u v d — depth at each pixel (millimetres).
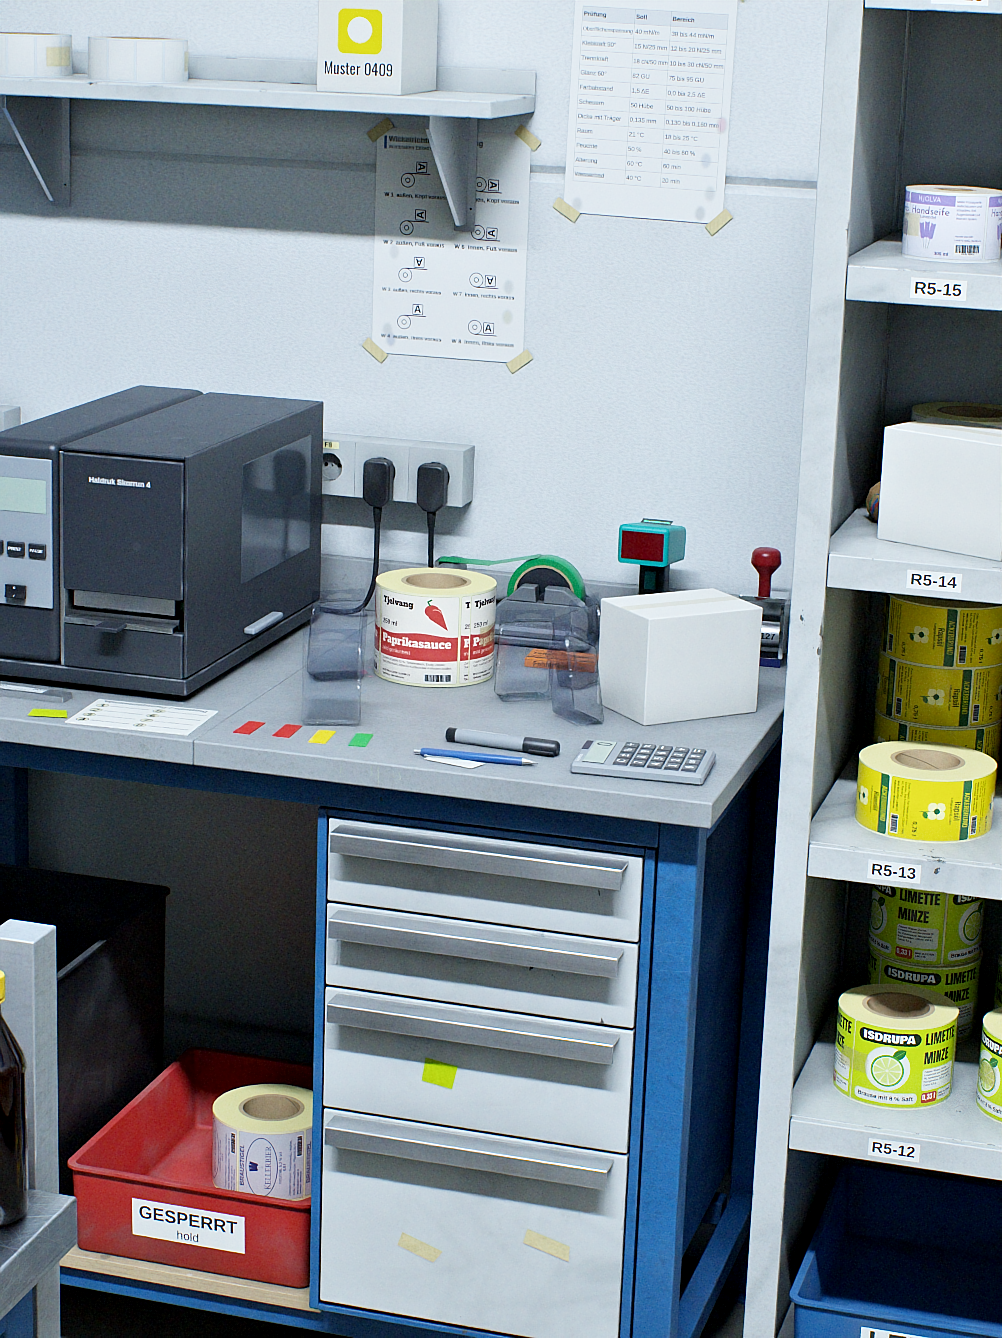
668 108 3422
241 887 3860
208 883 3874
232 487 3261
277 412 3441
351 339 3619
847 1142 3152
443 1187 3142
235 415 3408
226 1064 3718
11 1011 2028
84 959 3388
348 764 3000
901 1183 3593
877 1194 3606
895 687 3321
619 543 3393
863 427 3271
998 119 3291
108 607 3212
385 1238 3180
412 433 3625
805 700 3040
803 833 3078
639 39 3412
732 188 3428
